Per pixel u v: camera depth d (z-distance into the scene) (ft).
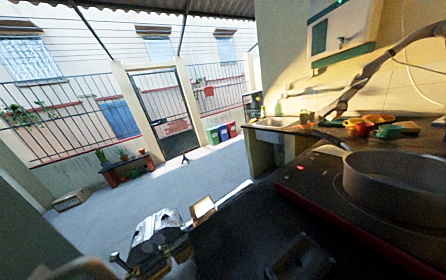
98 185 8.289
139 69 8.349
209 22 17.500
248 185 3.595
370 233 0.750
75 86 12.406
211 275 0.871
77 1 4.256
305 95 3.847
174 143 10.611
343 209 0.901
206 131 11.043
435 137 1.660
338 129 2.570
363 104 2.851
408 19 2.078
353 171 0.903
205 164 8.161
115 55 13.393
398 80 2.349
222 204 3.257
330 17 2.451
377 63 1.969
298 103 4.118
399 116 2.478
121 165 7.935
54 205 6.651
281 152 4.848
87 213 6.164
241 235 1.073
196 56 17.562
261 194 1.443
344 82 2.994
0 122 6.238
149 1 5.082
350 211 0.877
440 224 0.677
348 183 0.980
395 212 0.758
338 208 0.916
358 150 1.085
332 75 3.155
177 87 14.674
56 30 11.143
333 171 1.268
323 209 0.957
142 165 9.385
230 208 1.361
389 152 0.998
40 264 0.376
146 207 5.562
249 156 5.312
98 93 13.337
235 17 7.193
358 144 1.917
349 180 0.962
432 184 0.852
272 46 4.222
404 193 0.694
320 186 1.134
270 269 0.738
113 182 7.960
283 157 5.157
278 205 1.259
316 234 0.953
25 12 10.194
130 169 9.039
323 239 0.914
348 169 0.953
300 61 3.660
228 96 18.439
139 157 8.366
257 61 12.069
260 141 5.320
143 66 8.264
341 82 3.039
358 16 2.162
